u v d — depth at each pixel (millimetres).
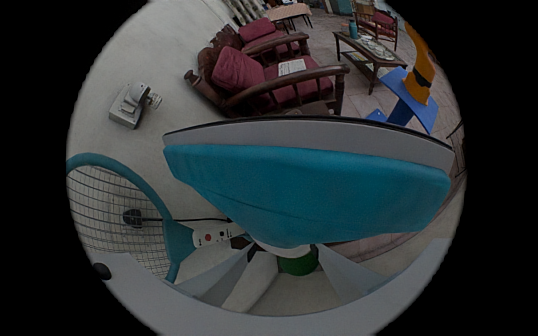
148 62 186
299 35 533
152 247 165
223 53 491
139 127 204
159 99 204
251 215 70
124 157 158
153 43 166
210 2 428
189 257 249
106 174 103
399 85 249
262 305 345
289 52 740
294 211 52
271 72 732
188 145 71
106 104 84
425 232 230
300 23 1737
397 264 239
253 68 628
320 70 389
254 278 461
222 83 462
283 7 939
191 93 411
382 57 390
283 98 636
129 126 167
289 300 366
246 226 82
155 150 252
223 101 521
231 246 384
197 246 168
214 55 499
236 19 1123
